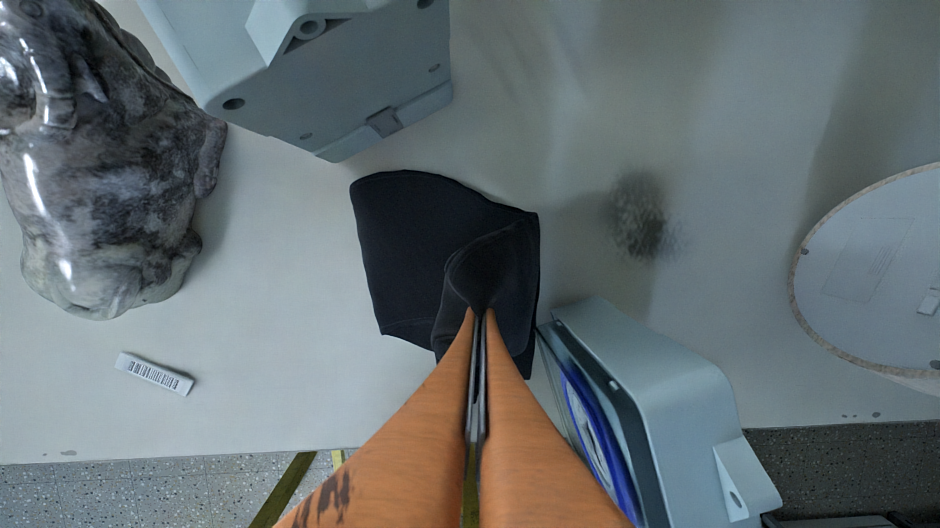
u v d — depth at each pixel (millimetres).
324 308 202
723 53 194
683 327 217
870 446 1301
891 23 197
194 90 88
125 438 207
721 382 106
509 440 70
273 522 624
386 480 58
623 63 192
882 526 1275
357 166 192
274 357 205
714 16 191
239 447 212
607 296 211
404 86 143
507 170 197
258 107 101
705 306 215
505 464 64
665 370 115
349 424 214
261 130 115
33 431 203
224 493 1183
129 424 206
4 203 184
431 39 114
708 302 215
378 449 65
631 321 157
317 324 203
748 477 103
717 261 212
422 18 100
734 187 205
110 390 202
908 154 208
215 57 86
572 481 61
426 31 107
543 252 205
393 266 188
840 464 1305
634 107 195
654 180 202
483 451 72
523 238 163
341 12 81
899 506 1349
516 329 171
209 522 1196
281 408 210
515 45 187
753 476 103
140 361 197
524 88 191
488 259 142
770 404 228
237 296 198
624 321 159
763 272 214
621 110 195
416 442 67
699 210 206
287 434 212
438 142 192
